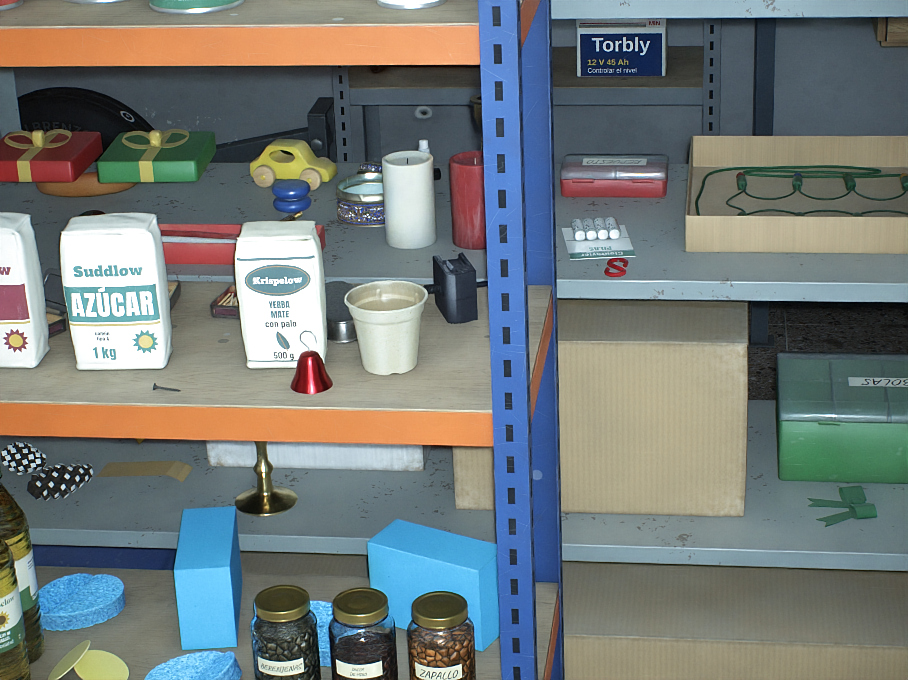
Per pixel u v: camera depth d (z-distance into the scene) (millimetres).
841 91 4872
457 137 5051
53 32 2018
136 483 2858
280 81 5056
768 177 2819
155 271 2214
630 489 2692
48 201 2862
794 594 2789
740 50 4866
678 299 2482
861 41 4817
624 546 2630
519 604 2206
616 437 2664
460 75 4687
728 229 2545
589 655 2724
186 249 2589
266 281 2200
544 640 2488
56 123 4785
